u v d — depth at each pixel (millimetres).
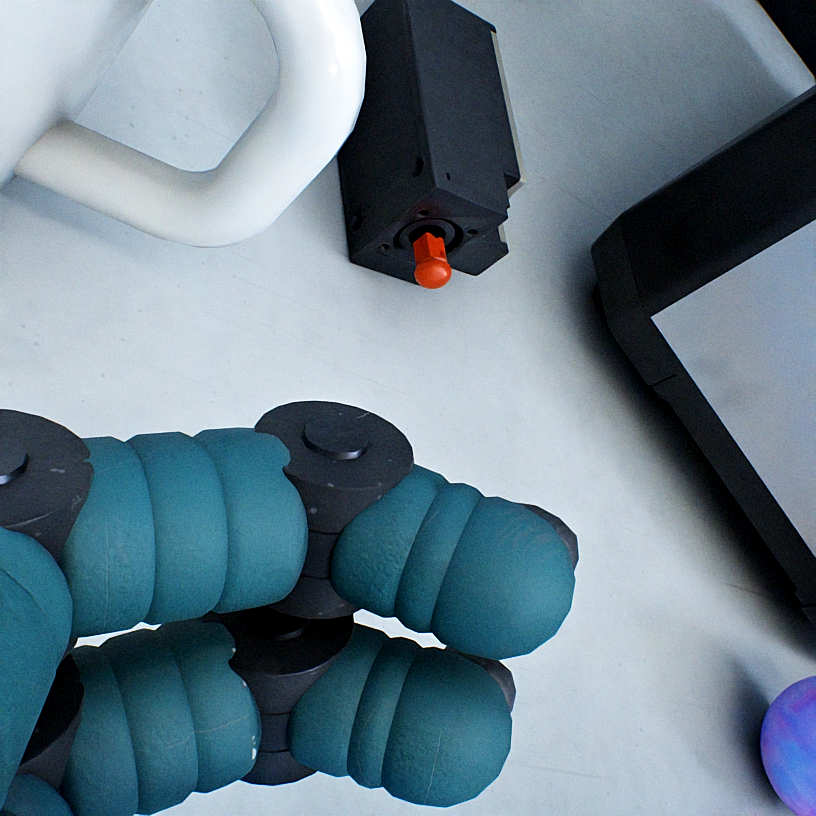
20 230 169
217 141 209
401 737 71
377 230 213
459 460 217
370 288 221
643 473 261
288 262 208
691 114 386
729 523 278
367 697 72
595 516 240
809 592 254
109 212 149
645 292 245
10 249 167
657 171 345
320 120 125
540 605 68
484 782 73
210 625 75
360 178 222
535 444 236
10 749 51
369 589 70
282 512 67
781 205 221
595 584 229
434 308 233
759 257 226
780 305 228
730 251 229
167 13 216
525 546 68
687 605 249
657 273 244
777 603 276
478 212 209
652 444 270
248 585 67
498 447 227
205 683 71
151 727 68
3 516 57
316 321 206
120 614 64
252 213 139
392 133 215
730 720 240
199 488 65
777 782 228
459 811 177
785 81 477
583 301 278
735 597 264
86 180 147
